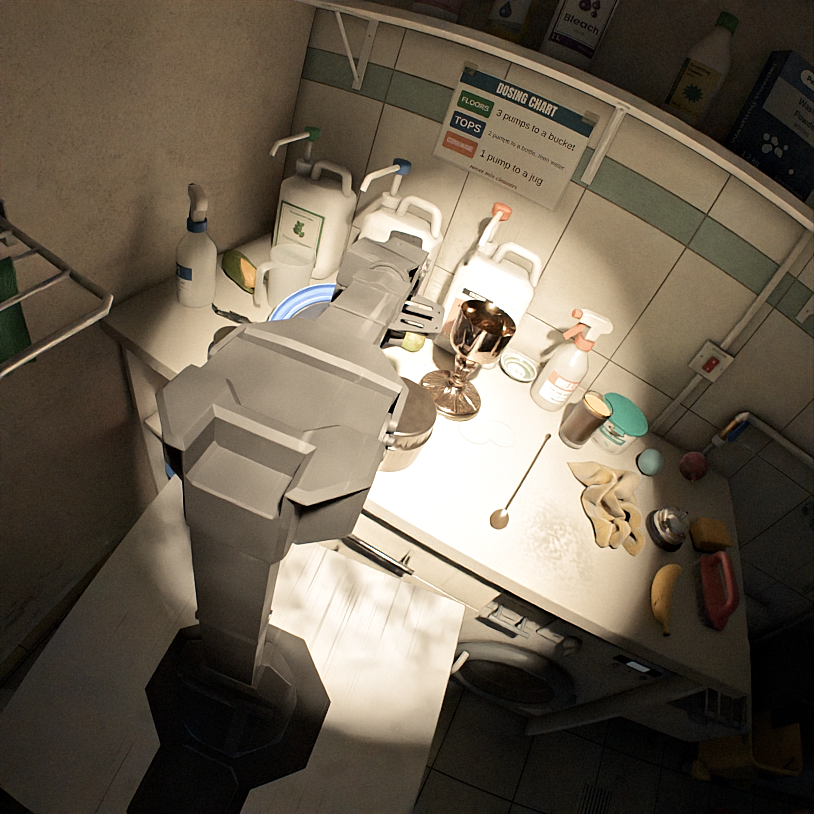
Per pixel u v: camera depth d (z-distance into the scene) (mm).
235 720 315
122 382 936
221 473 163
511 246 853
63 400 777
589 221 846
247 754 372
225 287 936
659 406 999
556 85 717
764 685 1067
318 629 510
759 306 752
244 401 178
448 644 542
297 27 789
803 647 1002
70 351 741
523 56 547
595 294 928
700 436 985
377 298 327
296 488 147
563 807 1016
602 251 869
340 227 990
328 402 196
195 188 722
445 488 723
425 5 595
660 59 608
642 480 891
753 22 484
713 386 904
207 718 337
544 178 835
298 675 454
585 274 914
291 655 469
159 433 1028
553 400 933
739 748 963
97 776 302
